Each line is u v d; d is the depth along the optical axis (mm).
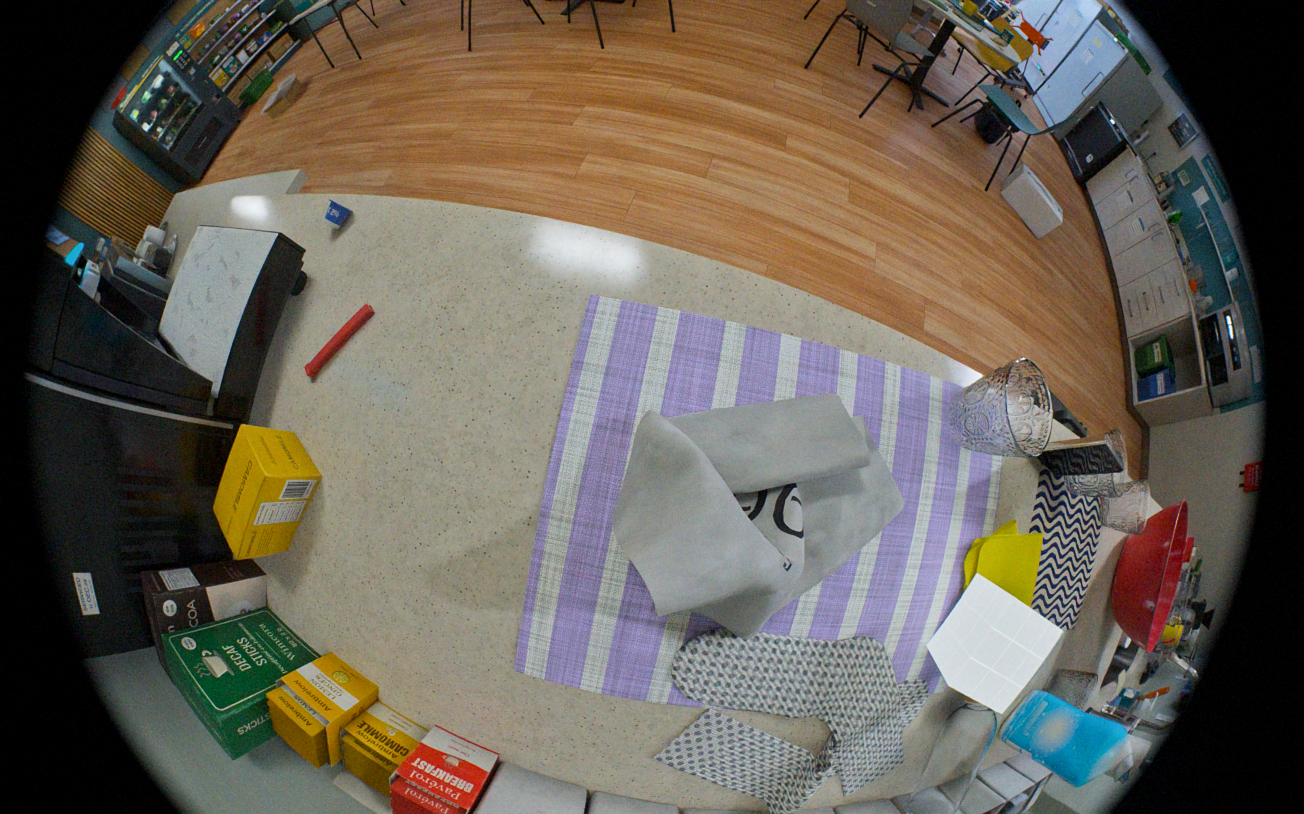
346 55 1675
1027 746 159
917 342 317
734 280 325
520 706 265
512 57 1491
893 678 258
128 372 102
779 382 309
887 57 1556
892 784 232
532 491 297
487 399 309
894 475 296
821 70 1476
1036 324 1239
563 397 309
